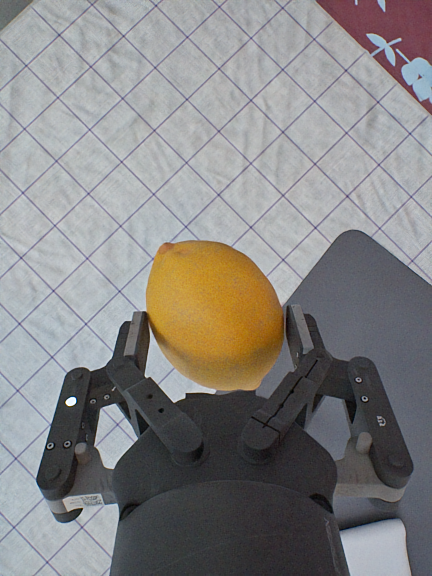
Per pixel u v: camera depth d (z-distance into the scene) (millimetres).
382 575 448
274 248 501
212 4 514
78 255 497
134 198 501
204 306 204
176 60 510
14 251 496
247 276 214
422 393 493
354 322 496
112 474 153
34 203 499
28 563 480
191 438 150
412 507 487
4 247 496
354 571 450
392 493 149
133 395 171
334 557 114
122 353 206
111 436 488
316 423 490
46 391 489
